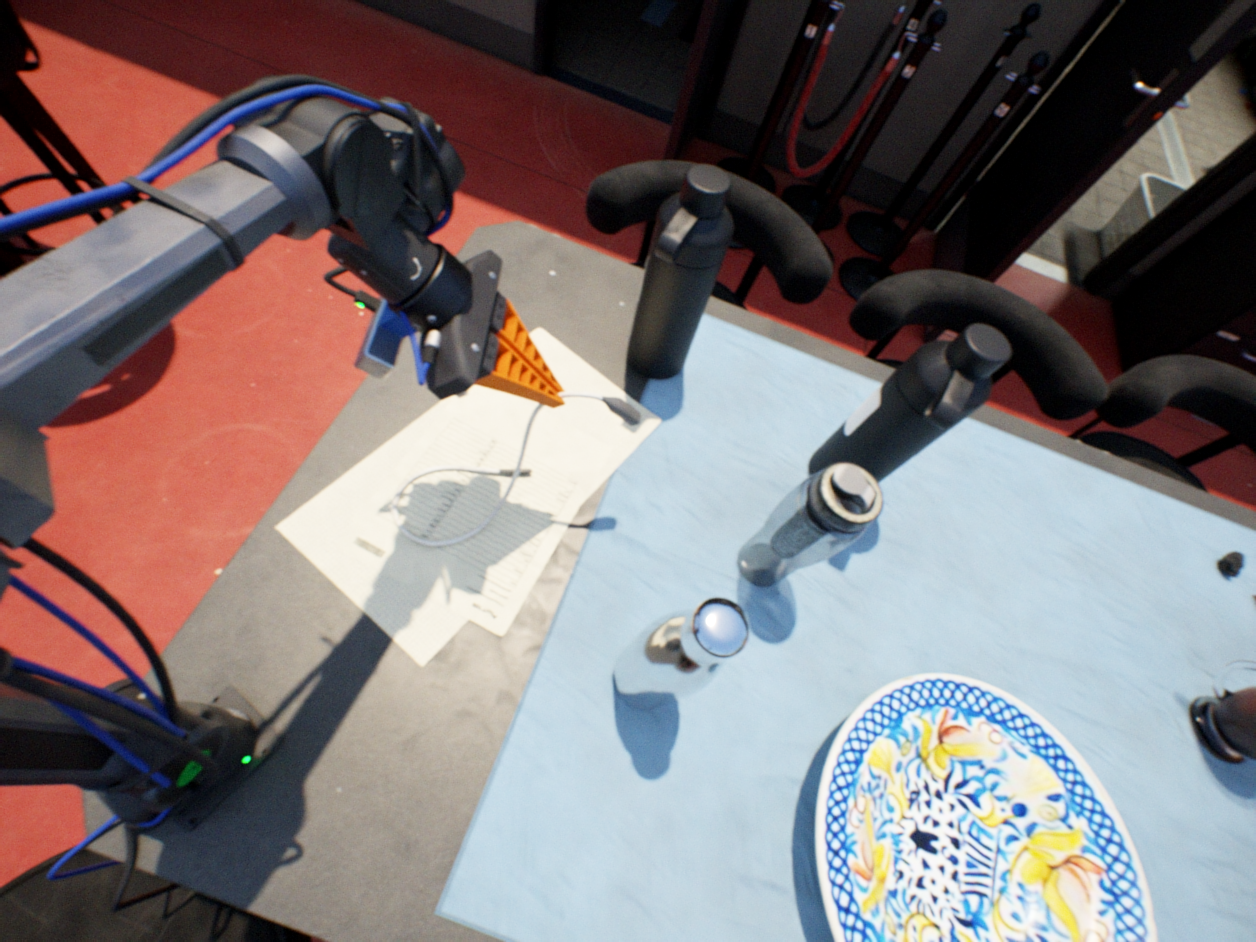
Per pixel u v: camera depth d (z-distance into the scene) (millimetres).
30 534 217
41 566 1457
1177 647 761
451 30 2830
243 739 495
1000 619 731
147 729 283
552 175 2530
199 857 481
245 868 483
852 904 505
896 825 579
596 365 799
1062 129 2053
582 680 602
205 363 1801
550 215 2409
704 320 877
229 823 494
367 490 654
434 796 531
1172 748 692
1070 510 838
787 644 662
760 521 731
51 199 1978
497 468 696
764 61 2512
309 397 1814
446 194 397
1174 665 748
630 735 586
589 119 2773
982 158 2538
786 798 586
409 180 372
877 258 2691
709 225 594
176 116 2270
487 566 638
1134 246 2671
